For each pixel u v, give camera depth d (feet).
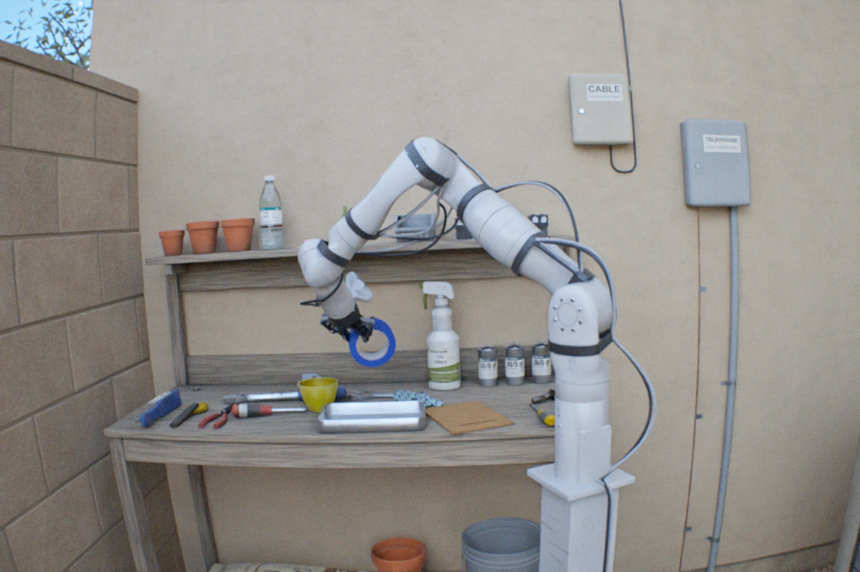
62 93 4.700
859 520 3.990
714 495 6.272
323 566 6.599
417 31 5.946
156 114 6.174
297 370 6.244
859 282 5.925
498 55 5.928
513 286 6.160
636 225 6.027
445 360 5.761
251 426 4.901
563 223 6.069
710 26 5.750
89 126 5.204
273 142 6.141
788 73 5.740
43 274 4.514
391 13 5.939
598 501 3.416
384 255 4.604
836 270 5.931
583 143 5.789
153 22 6.068
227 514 6.598
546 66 5.913
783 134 5.821
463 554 5.456
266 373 6.266
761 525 6.281
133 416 5.166
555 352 3.427
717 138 5.643
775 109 5.798
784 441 6.164
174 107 6.156
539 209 6.068
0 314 3.923
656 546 6.369
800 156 5.832
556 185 6.034
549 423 4.543
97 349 5.343
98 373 5.330
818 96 5.740
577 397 3.362
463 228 5.696
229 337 6.375
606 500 3.435
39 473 4.226
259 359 6.255
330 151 6.120
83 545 4.686
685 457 6.244
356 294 4.869
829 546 6.286
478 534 5.796
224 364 6.283
